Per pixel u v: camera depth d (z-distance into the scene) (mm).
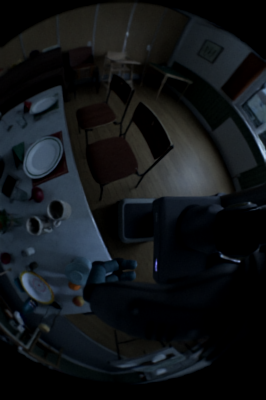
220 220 167
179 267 266
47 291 340
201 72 1014
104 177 822
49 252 406
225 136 1443
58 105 574
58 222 427
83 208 478
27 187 447
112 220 1201
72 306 348
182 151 1557
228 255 129
